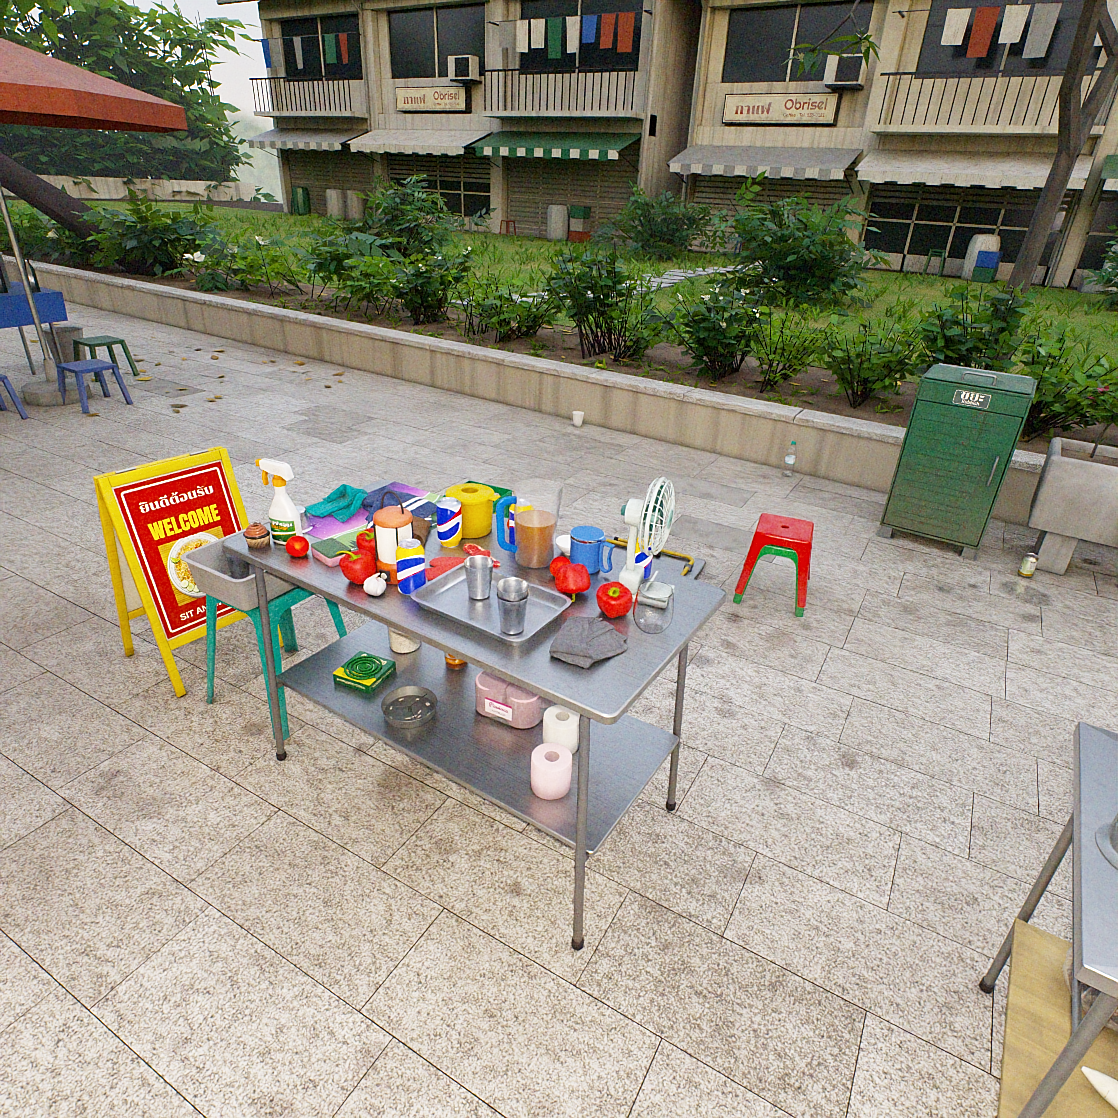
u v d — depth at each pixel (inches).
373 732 75.83
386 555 66.38
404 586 65.24
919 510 149.12
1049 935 59.69
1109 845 43.69
